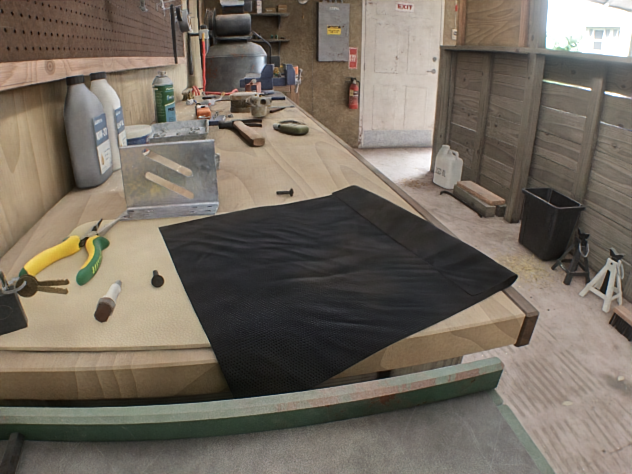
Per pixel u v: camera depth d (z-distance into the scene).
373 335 0.318
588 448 1.059
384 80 4.581
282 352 0.300
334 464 0.177
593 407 1.213
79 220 0.541
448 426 0.195
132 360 0.286
